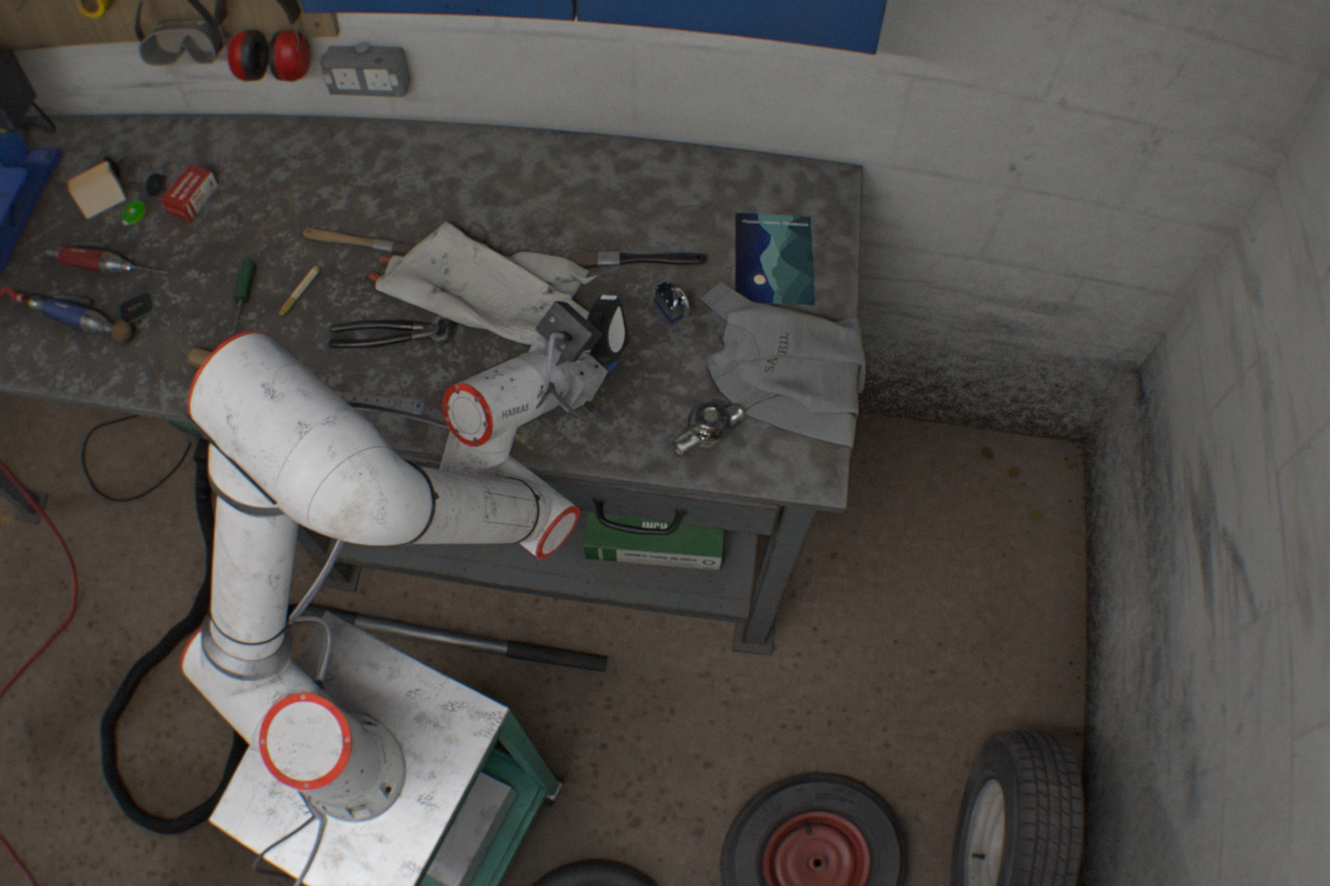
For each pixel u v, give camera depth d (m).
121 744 2.139
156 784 2.100
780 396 1.544
